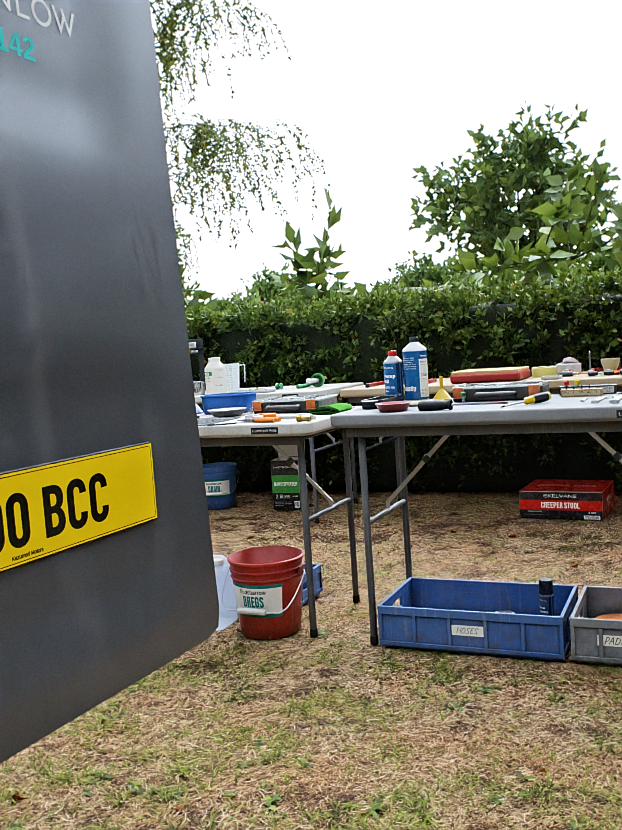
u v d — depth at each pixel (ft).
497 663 8.421
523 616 8.403
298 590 9.707
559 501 14.594
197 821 5.858
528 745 6.700
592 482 15.210
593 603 9.177
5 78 3.492
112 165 4.022
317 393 15.278
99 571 3.802
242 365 19.137
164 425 4.257
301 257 35.573
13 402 3.413
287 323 19.018
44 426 3.563
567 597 9.284
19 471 3.381
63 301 3.668
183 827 5.862
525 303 16.468
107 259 3.946
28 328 3.475
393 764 6.548
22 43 3.591
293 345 18.885
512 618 8.451
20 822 6.036
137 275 4.137
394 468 18.211
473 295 17.195
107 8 4.076
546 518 14.729
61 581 3.588
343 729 7.232
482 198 153.227
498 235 154.175
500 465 17.203
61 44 3.807
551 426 8.090
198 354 19.410
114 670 3.794
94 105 3.980
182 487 4.348
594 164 33.955
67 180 3.739
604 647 8.132
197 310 19.450
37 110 3.640
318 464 18.929
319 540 14.337
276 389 16.732
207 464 18.366
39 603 3.469
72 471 3.651
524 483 17.129
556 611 9.348
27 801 6.353
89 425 3.810
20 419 3.447
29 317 3.484
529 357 16.823
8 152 3.439
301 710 7.668
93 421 3.835
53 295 3.616
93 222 3.875
